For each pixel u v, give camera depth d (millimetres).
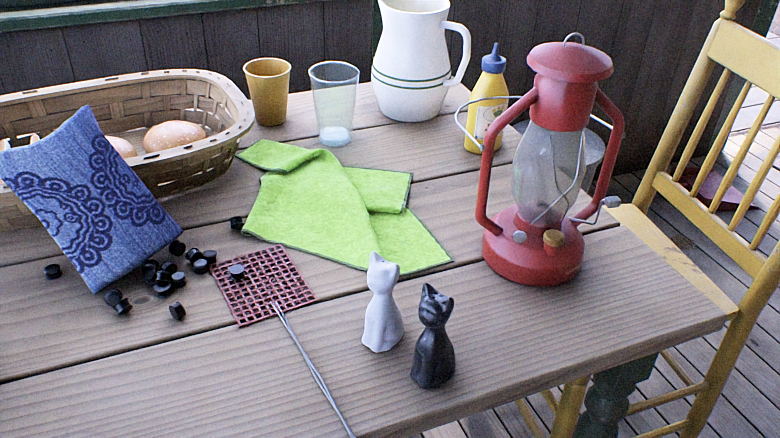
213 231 896
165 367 706
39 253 846
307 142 1094
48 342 728
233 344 735
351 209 913
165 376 696
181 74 1089
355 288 816
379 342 726
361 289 818
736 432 1562
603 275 852
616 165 2421
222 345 734
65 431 639
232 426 650
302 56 1708
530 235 827
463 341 752
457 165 1054
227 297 791
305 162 1027
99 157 816
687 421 1424
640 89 2253
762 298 1211
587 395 950
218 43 1605
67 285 801
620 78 2188
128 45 1526
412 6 1143
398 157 1067
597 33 2045
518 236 810
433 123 1162
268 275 826
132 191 821
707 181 2441
